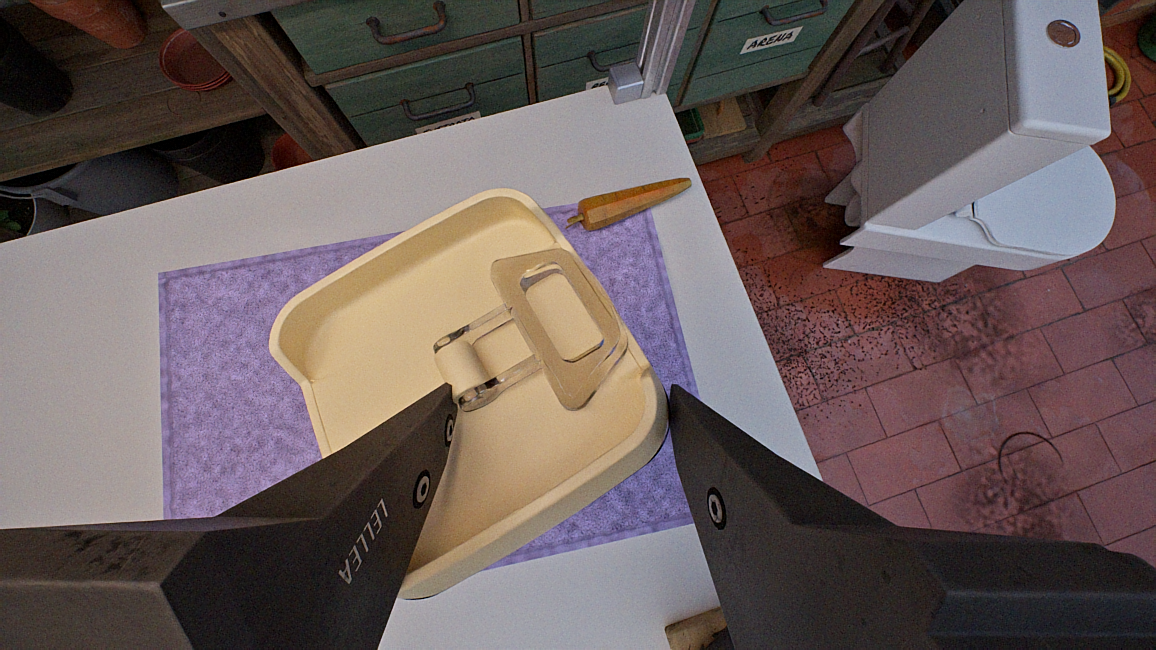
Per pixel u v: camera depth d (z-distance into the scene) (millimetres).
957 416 1286
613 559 401
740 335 446
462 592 393
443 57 695
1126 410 1302
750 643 84
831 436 1266
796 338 1322
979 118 727
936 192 841
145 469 408
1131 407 1303
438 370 134
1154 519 1240
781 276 1360
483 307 139
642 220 464
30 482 403
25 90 804
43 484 403
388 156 477
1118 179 1454
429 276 145
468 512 119
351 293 141
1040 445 1275
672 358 435
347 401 133
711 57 890
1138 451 1277
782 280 1357
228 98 882
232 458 407
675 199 474
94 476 406
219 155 1100
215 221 458
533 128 488
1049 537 1224
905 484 1244
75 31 905
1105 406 1302
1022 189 1011
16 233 1031
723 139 1307
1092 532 1229
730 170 1429
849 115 1340
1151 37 1512
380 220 462
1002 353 1327
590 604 394
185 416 414
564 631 389
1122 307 1365
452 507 120
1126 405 1304
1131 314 1361
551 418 125
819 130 1466
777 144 1452
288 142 1232
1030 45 671
